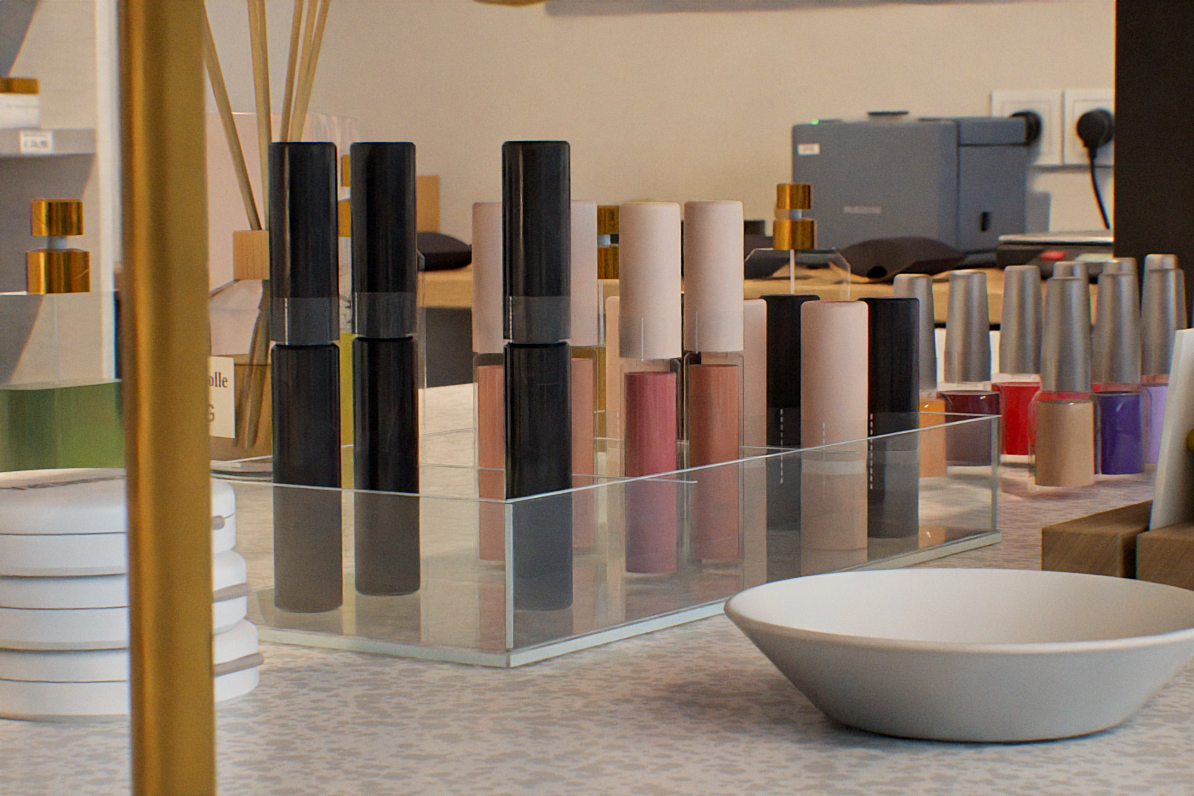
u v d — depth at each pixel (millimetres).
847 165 3102
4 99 3023
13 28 3167
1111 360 1074
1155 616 654
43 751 608
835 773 582
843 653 596
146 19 392
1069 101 3227
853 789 567
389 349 787
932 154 3043
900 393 904
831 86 3398
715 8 3476
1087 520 772
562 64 3601
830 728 628
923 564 878
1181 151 1311
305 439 760
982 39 3289
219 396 1106
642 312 805
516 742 614
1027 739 608
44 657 637
